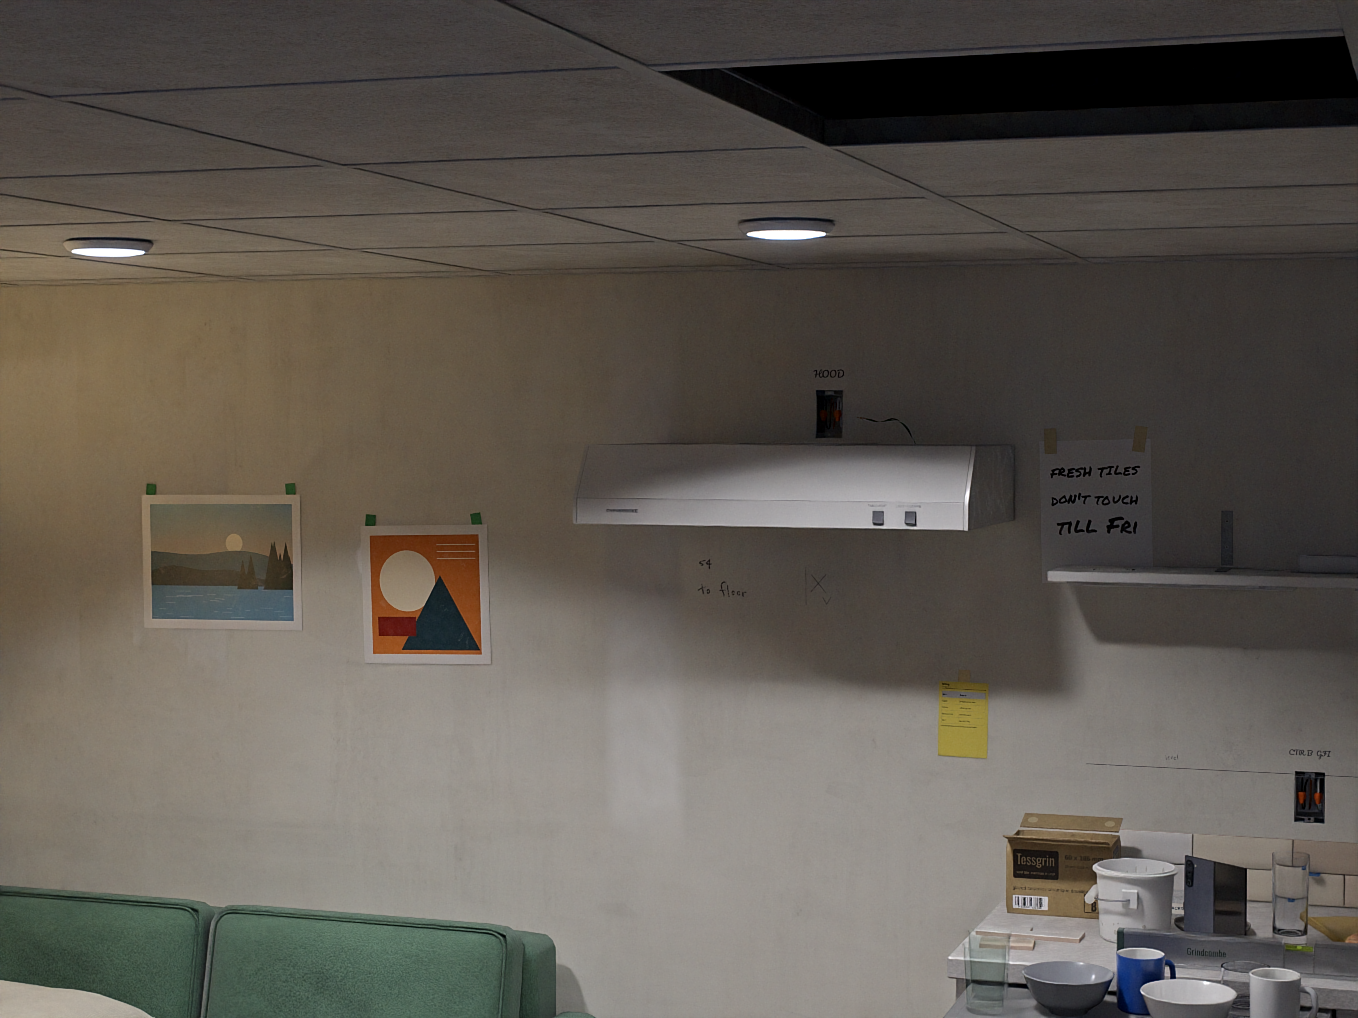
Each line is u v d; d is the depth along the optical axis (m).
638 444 4.404
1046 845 4.252
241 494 5.074
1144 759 4.452
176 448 5.123
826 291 4.624
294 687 5.049
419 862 4.966
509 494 4.865
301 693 5.044
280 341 5.028
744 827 4.723
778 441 4.668
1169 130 2.463
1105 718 4.474
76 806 5.243
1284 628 4.357
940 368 4.554
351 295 4.968
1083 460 4.468
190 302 5.098
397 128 2.434
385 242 3.977
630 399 4.769
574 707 4.835
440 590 4.923
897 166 2.787
